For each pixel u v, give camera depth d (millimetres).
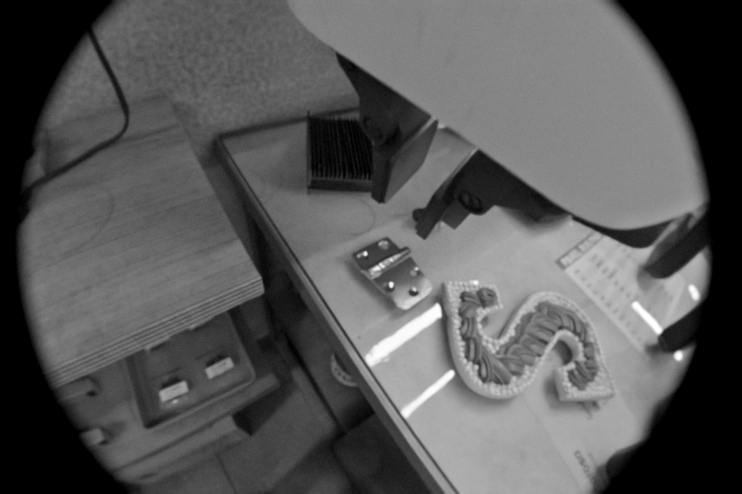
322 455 813
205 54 296
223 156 353
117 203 203
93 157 227
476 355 226
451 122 62
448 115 61
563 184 53
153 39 256
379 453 370
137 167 229
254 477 747
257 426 831
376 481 467
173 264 182
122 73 259
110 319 153
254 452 787
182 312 165
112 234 187
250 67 336
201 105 334
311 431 849
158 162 236
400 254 283
